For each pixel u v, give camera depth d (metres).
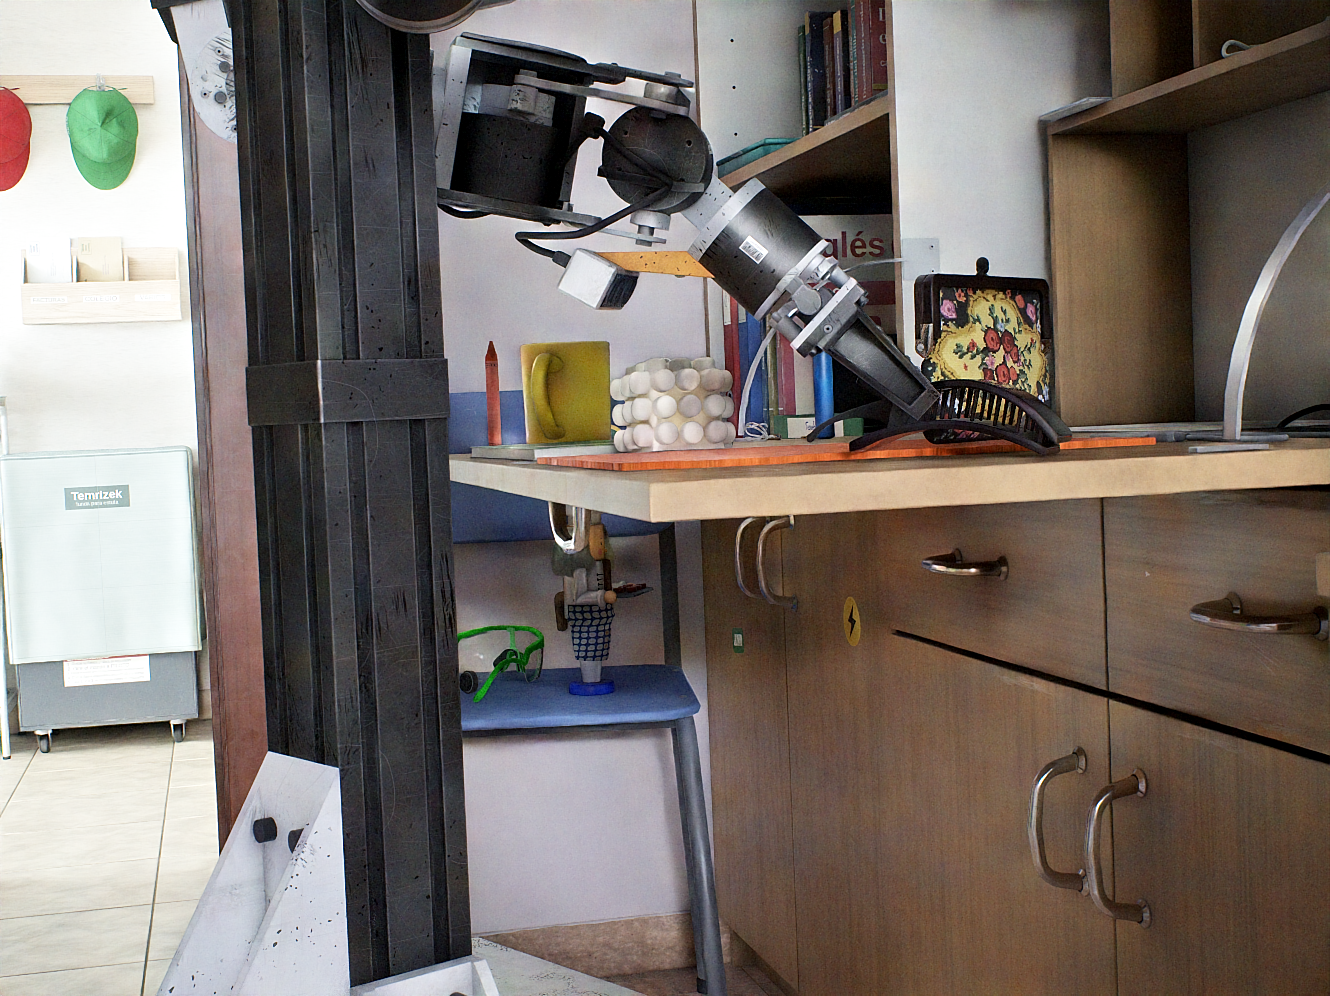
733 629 2.366
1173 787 1.262
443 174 0.931
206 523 2.413
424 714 0.766
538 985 0.979
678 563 2.517
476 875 2.461
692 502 0.803
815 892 2.088
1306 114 1.591
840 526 1.940
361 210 0.734
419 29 0.667
